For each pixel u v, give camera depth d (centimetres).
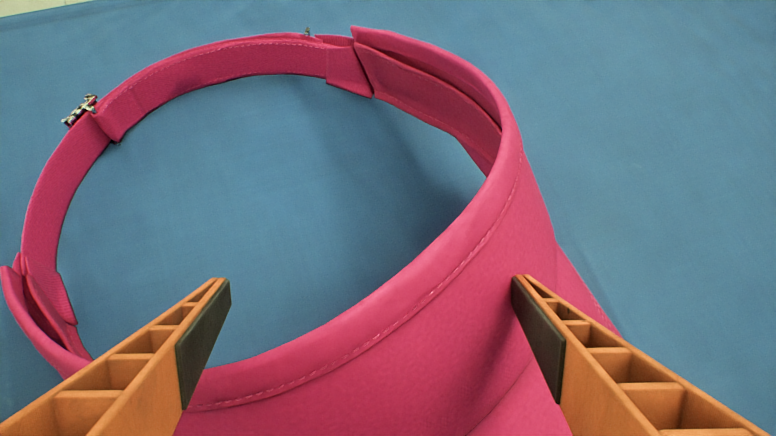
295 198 26.9
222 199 26.6
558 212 27.8
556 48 32.1
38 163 26.6
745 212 28.7
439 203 27.5
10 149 26.7
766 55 33.2
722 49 33.1
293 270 25.5
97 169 26.7
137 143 27.4
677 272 27.0
